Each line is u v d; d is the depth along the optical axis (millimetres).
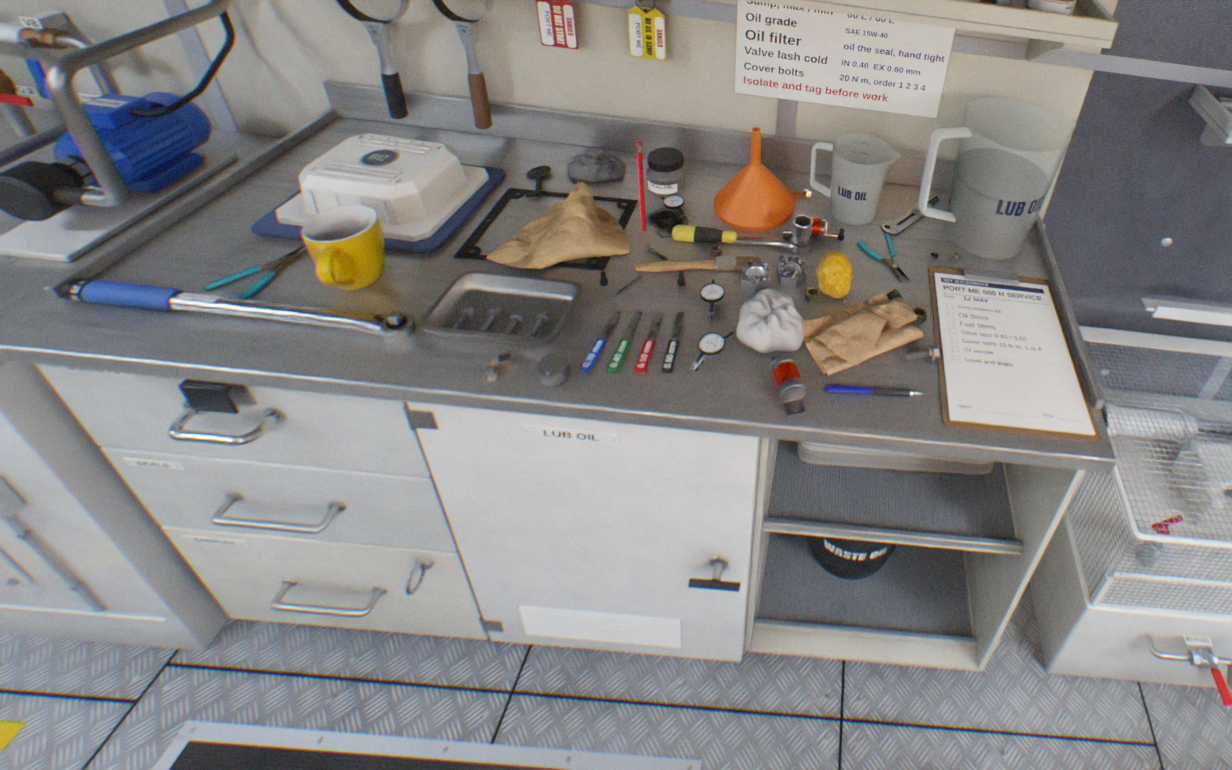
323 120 1297
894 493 1214
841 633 1321
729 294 1050
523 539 1060
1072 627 1294
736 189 1206
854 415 886
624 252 1092
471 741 1185
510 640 1247
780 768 1208
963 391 937
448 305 943
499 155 1294
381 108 1323
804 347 976
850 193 1202
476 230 1097
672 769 1186
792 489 1195
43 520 1017
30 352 815
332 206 1044
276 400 892
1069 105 1300
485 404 847
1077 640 1311
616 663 1311
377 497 1008
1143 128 1322
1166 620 1260
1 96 1193
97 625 1199
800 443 1235
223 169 1267
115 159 1091
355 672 1247
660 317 985
